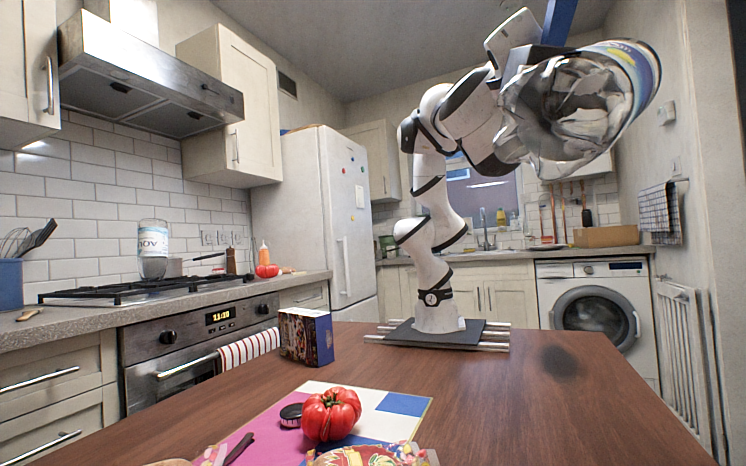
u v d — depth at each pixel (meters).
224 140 1.509
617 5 2.050
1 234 1.046
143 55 1.057
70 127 1.235
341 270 1.809
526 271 2.115
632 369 0.717
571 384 0.668
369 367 0.845
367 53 2.513
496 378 0.723
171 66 1.143
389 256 2.655
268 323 1.292
